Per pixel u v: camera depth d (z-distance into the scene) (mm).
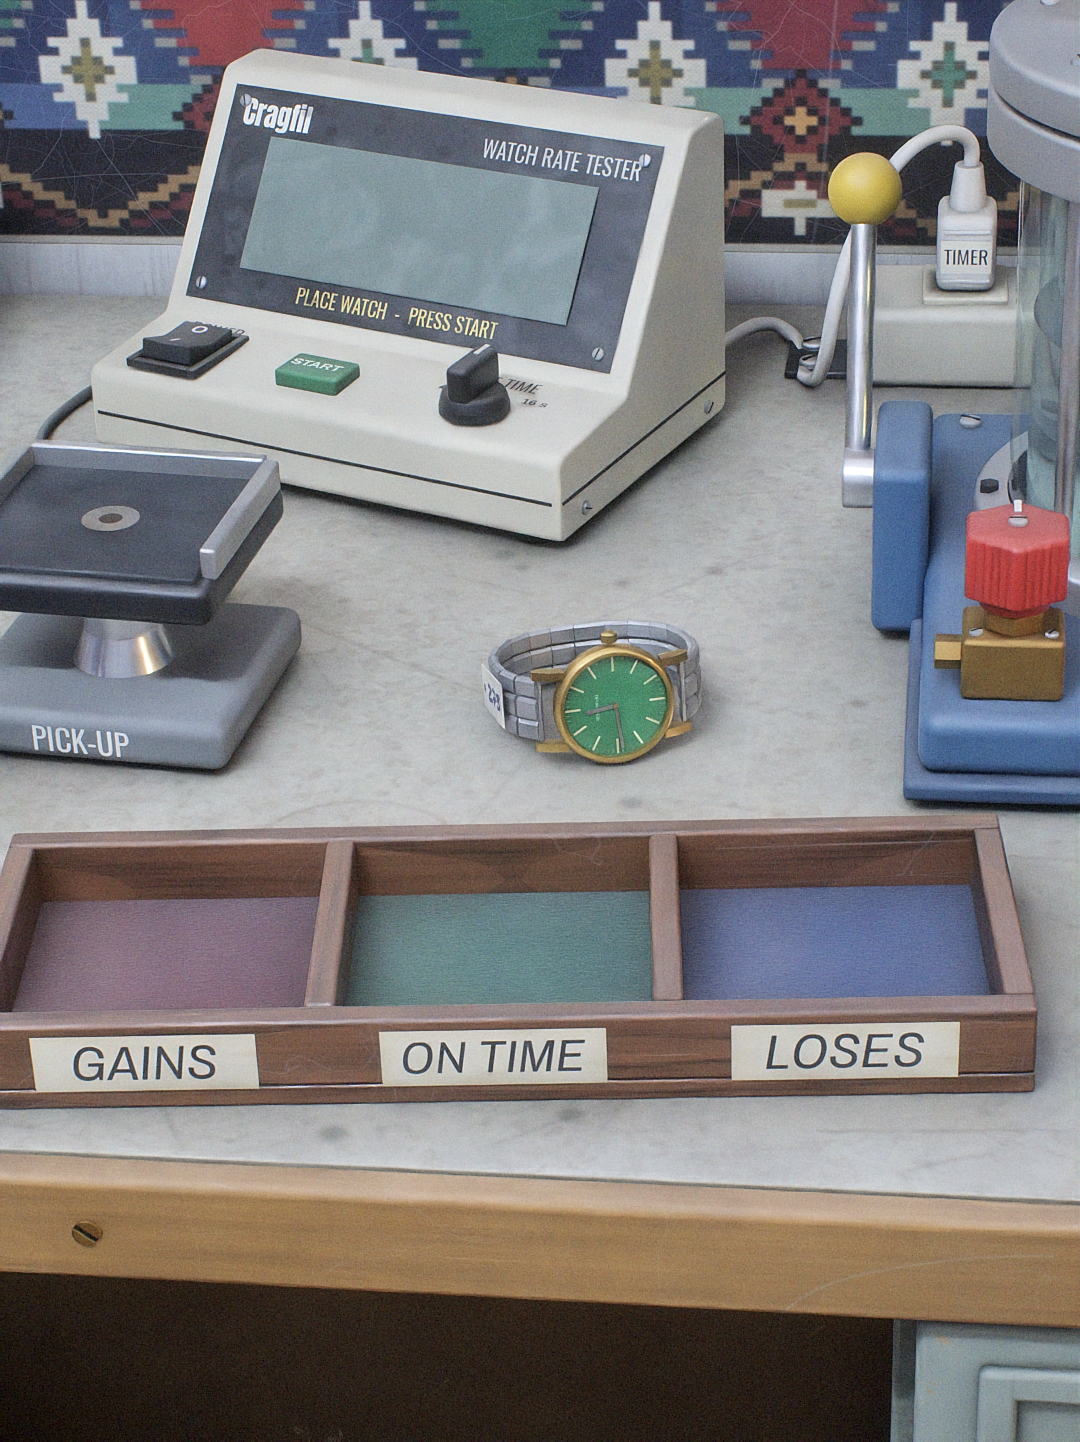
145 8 1283
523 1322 1546
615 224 1132
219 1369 1585
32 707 988
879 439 1040
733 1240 793
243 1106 835
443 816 960
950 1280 791
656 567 1100
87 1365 1594
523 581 1095
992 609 938
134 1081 831
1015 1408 812
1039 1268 786
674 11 1257
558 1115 827
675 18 1259
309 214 1185
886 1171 802
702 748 990
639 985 865
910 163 1276
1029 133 943
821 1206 790
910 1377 840
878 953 875
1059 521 933
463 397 1106
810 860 901
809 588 1083
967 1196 793
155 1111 834
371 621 1072
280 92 1197
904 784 949
